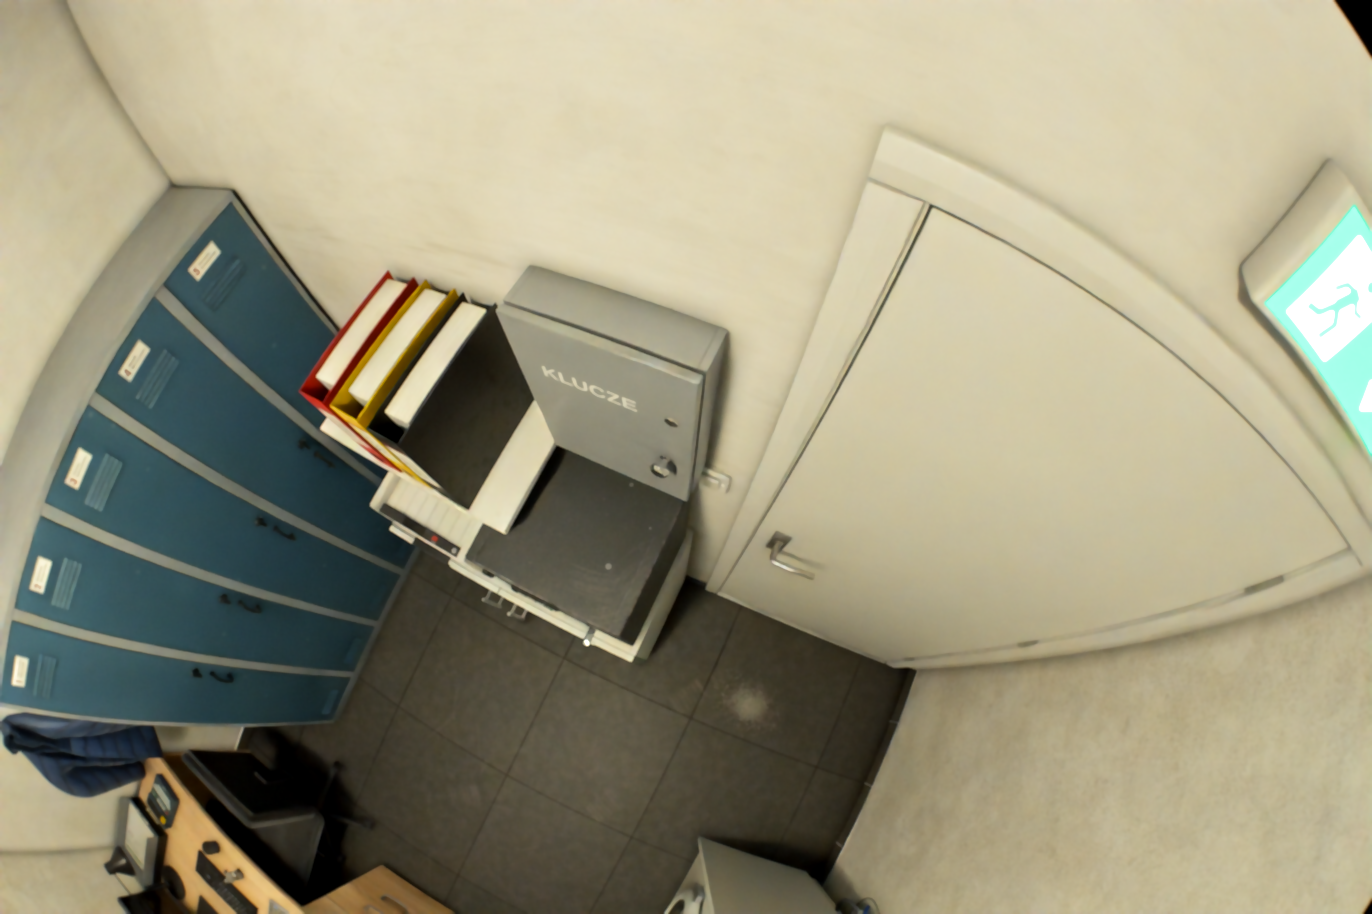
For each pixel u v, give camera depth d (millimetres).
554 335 650
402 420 736
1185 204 202
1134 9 116
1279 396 234
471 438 907
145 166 711
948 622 1272
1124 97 175
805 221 435
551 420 942
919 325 482
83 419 589
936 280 421
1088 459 497
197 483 983
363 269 907
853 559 1168
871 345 545
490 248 684
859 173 361
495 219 617
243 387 1049
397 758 1943
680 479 921
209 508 1046
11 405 533
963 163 295
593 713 2050
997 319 419
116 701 751
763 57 300
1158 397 360
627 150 441
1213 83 113
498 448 1024
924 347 505
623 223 541
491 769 1948
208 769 1115
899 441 680
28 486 502
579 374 722
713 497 1207
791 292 530
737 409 806
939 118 281
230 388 1006
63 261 580
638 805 1904
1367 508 177
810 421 721
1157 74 142
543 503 1103
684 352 625
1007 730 1183
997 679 1373
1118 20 131
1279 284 154
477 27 340
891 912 1149
